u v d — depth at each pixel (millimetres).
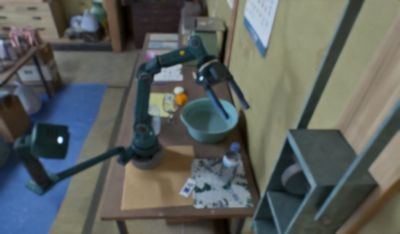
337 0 511
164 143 1167
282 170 540
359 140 418
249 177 1033
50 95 2551
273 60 854
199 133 1124
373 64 389
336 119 514
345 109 454
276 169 537
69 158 1970
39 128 537
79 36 3447
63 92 2661
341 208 419
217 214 903
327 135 456
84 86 2764
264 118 943
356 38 456
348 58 478
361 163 317
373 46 416
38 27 3372
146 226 1573
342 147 434
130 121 1279
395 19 349
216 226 1588
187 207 919
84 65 3135
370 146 296
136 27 3371
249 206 930
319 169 394
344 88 489
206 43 1644
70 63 3162
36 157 566
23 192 1725
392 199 379
